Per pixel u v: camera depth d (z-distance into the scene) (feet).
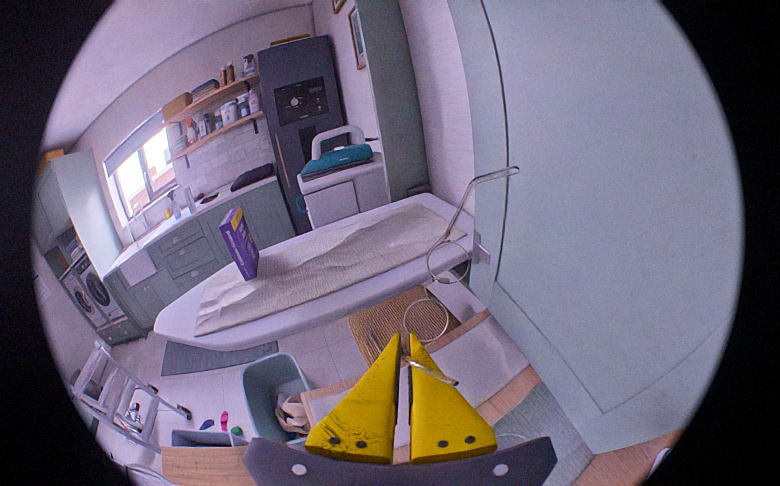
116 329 2.535
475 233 1.158
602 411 0.279
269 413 2.519
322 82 4.029
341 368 3.720
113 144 2.261
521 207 0.777
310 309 1.274
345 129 2.650
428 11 1.245
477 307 2.547
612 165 0.320
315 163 2.668
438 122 2.008
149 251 3.409
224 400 2.714
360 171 2.607
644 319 0.229
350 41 2.956
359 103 3.728
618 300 0.347
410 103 2.101
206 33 2.687
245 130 5.246
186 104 3.355
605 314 0.398
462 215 1.933
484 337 1.094
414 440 0.210
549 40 0.311
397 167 2.364
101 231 2.379
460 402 0.281
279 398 2.971
